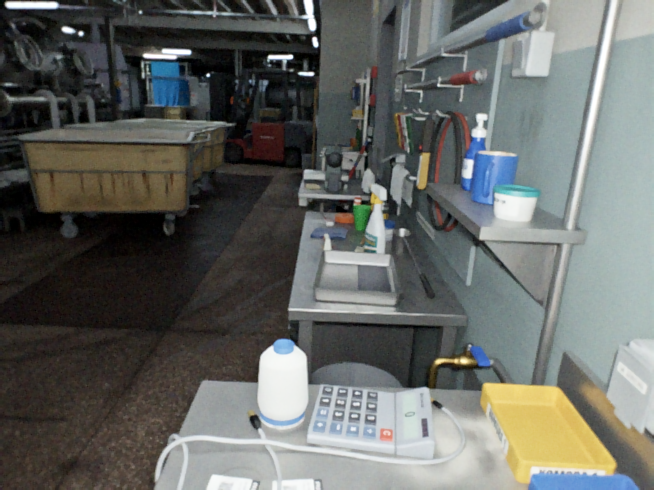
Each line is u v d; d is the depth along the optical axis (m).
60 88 6.327
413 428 0.638
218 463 0.594
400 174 1.975
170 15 10.507
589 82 0.746
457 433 0.670
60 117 6.693
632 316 0.621
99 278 3.663
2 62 5.585
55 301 3.227
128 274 3.773
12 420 2.048
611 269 0.671
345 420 0.662
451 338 1.324
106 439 1.964
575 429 0.669
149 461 1.858
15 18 5.922
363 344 1.976
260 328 2.986
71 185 4.417
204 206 6.236
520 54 0.899
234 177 8.626
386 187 2.662
